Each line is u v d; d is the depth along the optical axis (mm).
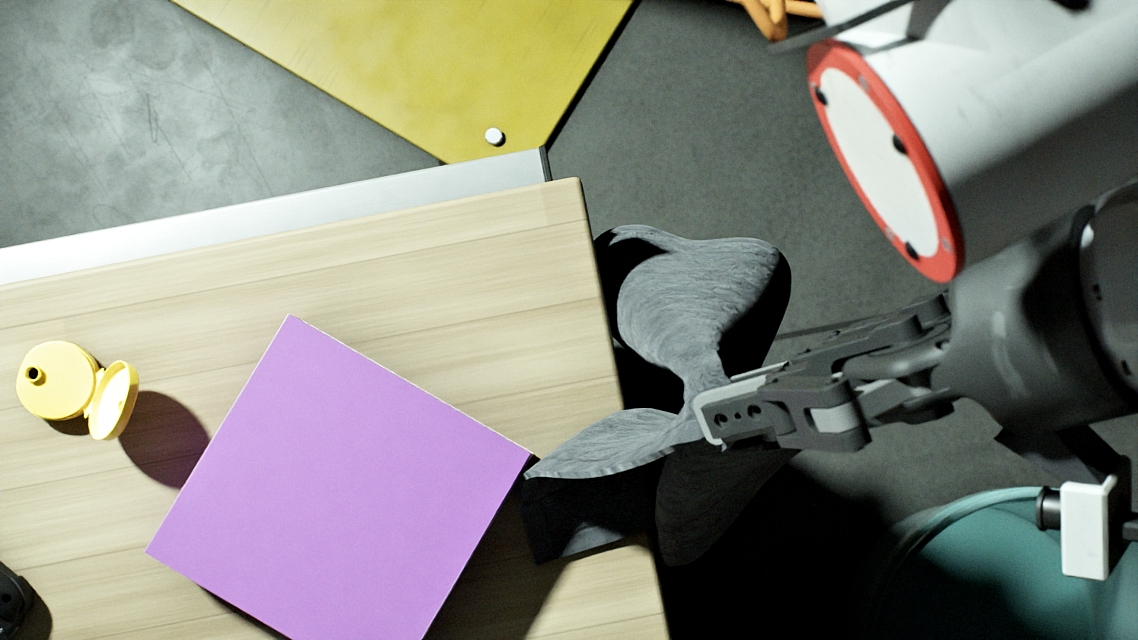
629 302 799
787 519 1654
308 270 812
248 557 766
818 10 539
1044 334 518
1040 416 537
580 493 799
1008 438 565
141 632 798
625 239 886
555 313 810
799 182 1682
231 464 769
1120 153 427
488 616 798
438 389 807
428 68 1679
